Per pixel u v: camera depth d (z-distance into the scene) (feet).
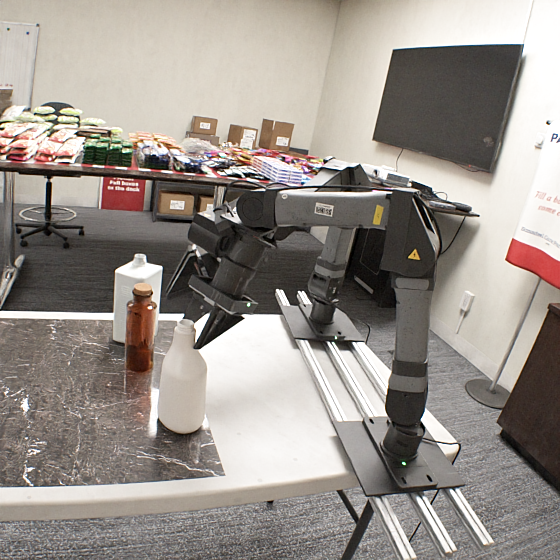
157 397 2.751
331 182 3.188
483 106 8.595
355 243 12.361
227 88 14.979
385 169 10.388
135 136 9.591
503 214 8.512
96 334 3.284
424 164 10.799
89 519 4.200
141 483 2.087
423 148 10.433
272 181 7.761
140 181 15.214
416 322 2.175
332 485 2.426
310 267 13.067
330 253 3.663
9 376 2.594
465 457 6.257
